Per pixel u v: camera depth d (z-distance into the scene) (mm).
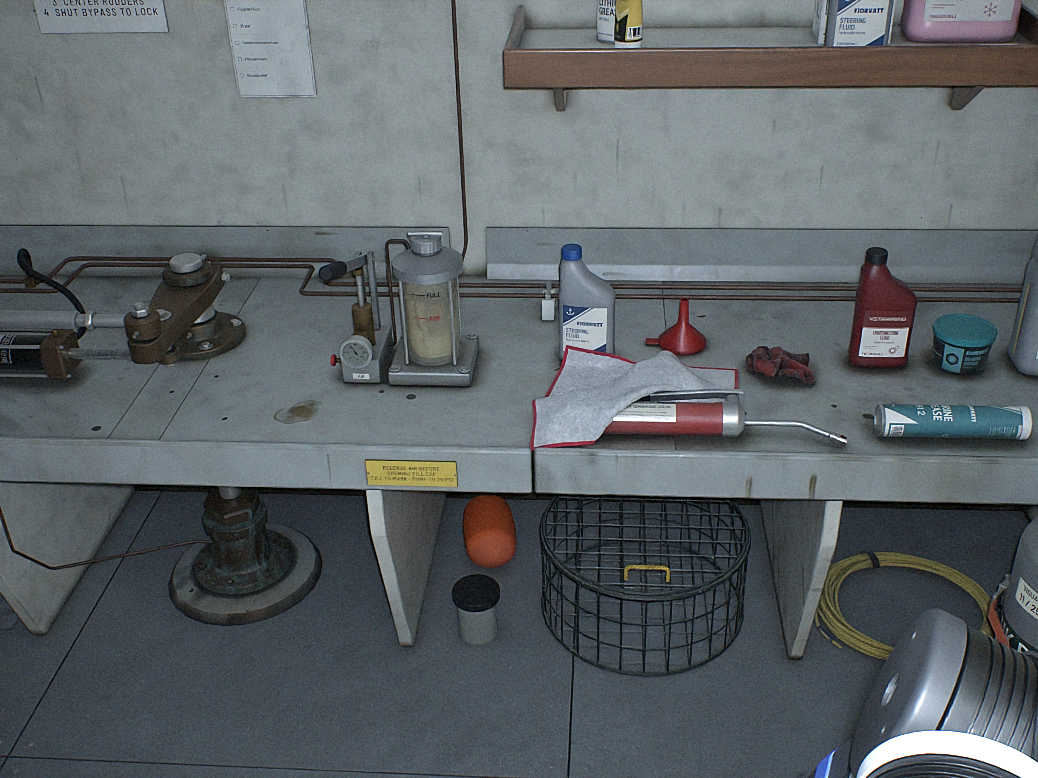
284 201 2367
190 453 1854
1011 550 2509
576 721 2115
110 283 2431
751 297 2177
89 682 2234
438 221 2364
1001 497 1780
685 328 2099
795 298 2170
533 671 2229
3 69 2264
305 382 2044
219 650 2302
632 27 1923
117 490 2684
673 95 2191
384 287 2378
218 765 2050
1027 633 1598
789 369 1974
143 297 2367
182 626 2367
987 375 2003
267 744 2087
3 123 2324
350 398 1991
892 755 530
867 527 2593
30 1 2190
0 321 1929
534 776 2008
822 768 707
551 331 2189
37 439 1871
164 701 2186
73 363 2063
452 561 2526
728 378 2012
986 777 501
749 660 2239
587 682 2200
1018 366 2001
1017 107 2154
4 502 2178
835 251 2326
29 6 2195
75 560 2475
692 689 2177
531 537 2593
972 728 539
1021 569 1591
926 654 557
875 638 2283
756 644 2277
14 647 2325
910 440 1832
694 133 2227
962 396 1944
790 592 2209
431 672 2234
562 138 2252
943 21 1955
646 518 2643
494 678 2215
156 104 2278
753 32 2077
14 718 2158
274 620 2375
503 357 2105
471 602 2240
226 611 2369
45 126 2320
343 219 2378
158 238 2427
